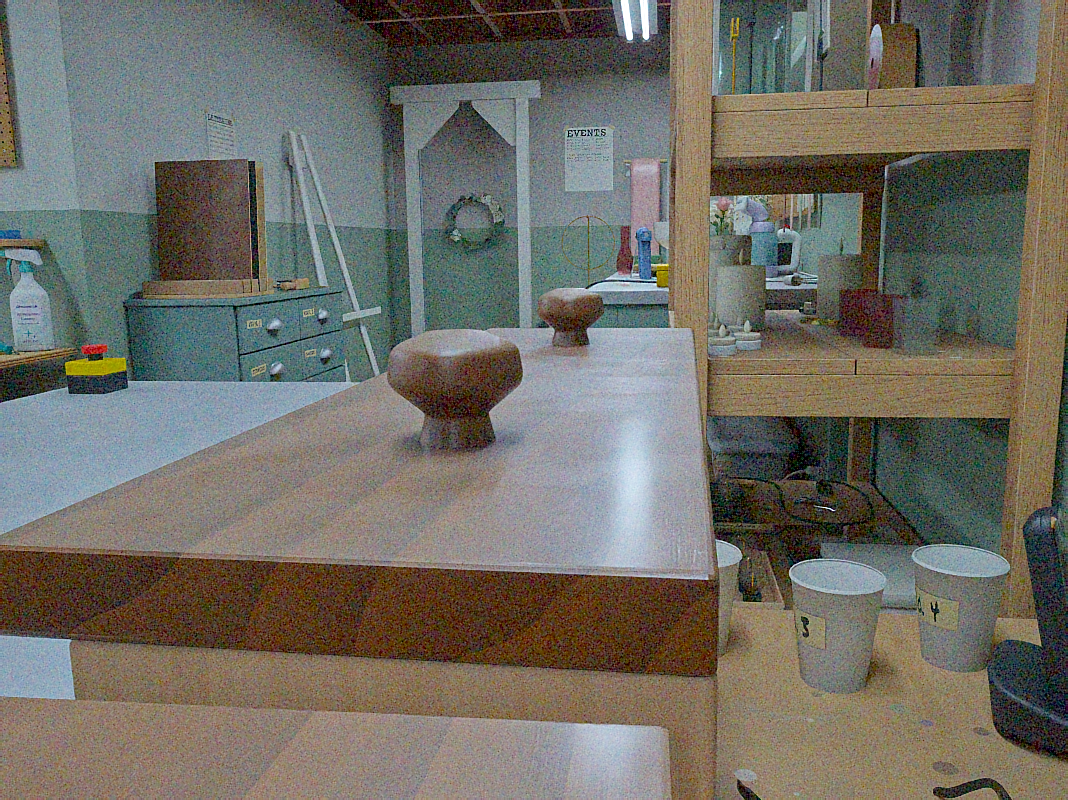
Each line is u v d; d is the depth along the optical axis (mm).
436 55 5233
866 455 1869
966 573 762
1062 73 927
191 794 90
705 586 149
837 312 1569
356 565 158
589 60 5124
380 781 92
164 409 1351
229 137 3337
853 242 2116
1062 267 959
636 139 5164
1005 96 973
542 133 5228
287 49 3854
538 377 377
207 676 168
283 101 3817
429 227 5411
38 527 180
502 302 5429
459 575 155
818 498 1731
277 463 231
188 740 100
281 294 2918
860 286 1572
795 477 2991
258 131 3582
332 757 96
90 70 2527
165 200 2788
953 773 638
